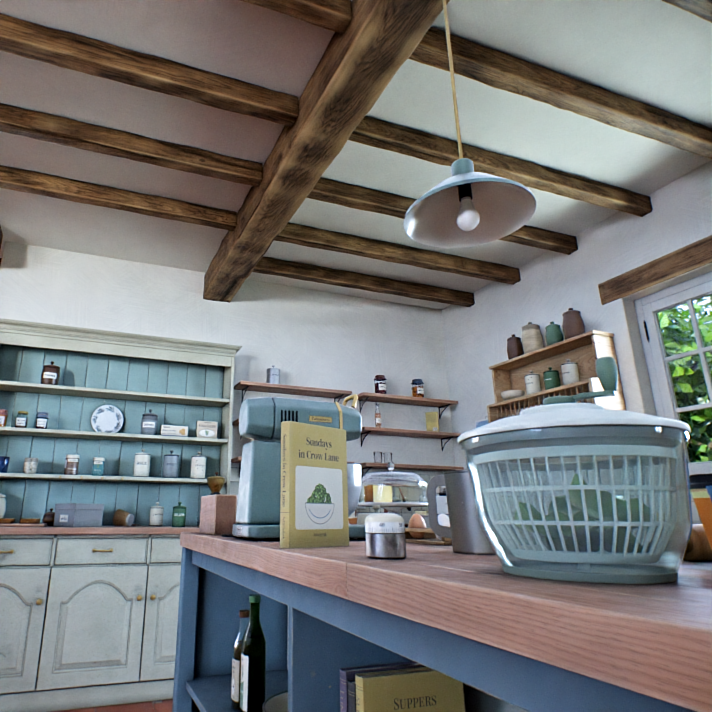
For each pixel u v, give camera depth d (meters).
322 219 3.691
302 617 0.993
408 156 3.036
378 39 2.004
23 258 4.038
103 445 3.834
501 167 2.957
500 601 0.479
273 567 1.022
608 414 0.566
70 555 3.186
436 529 1.062
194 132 2.861
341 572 0.764
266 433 1.454
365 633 0.742
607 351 3.428
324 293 4.875
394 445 4.682
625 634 0.369
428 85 2.534
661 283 3.244
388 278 4.576
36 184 3.168
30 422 3.713
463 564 0.741
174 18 2.203
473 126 2.797
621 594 0.466
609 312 3.542
